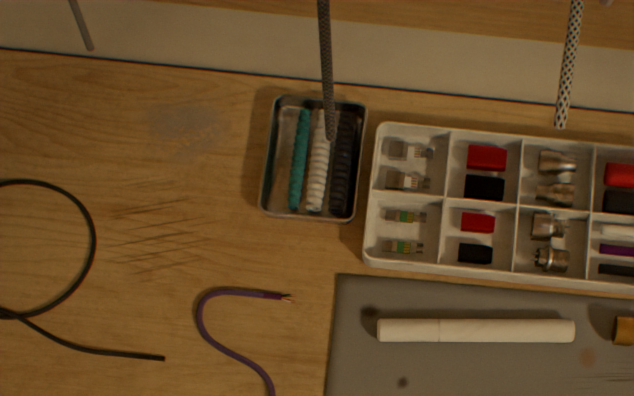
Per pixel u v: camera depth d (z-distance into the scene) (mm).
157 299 799
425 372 787
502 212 815
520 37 713
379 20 712
